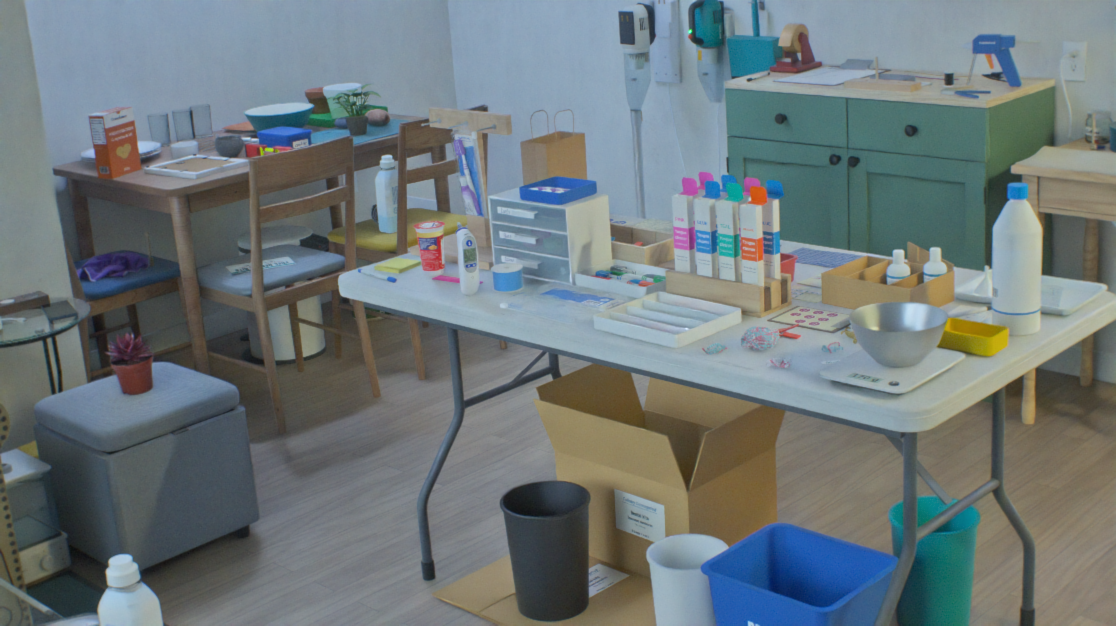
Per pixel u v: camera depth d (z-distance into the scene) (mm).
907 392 2482
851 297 2920
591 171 5785
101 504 3603
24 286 4244
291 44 5595
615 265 3269
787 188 4636
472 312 3102
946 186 4242
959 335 2639
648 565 3475
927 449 4105
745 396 2695
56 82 4950
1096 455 3982
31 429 4328
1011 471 3927
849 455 4106
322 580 3613
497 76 6013
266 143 4927
